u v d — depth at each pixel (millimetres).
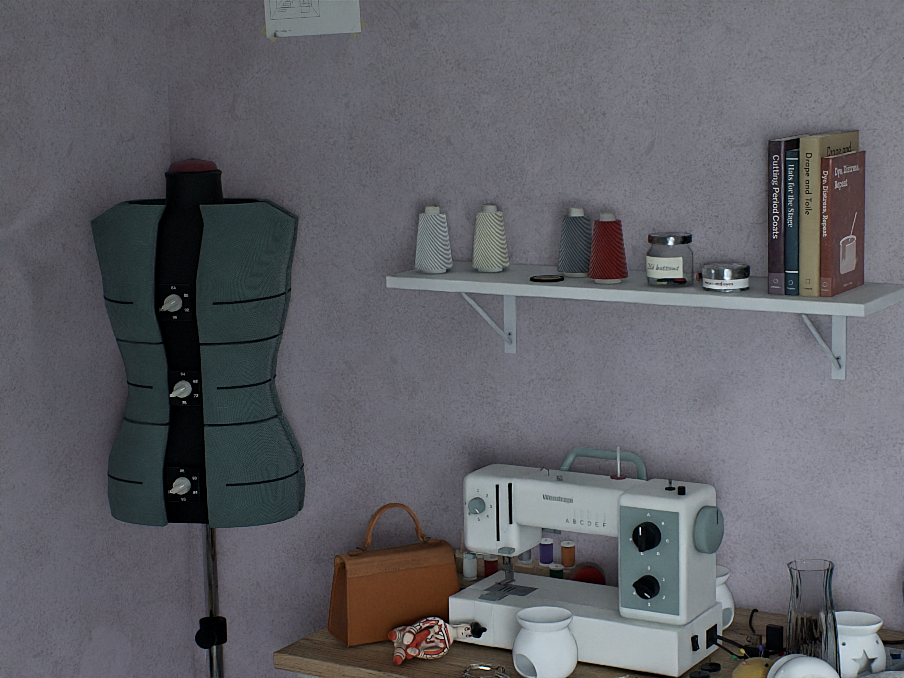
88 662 3713
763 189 3203
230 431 3322
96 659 3732
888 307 3125
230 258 3264
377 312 3630
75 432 3640
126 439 3370
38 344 3540
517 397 3503
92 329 3661
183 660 3961
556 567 3373
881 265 3120
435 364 3582
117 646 3782
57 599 3627
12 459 3502
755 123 3193
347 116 3598
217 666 3489
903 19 3041
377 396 3659
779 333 3227
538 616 3012
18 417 3508
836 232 2992
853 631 2893
